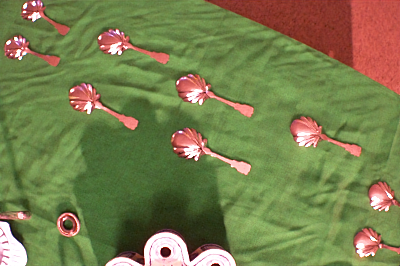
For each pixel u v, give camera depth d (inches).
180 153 18.32
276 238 17.53
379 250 17.31
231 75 19.36
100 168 18.22
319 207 17.87
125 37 19.69
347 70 19.54
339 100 19.14
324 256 17.30
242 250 17.39
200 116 18.86
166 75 19.33
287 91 19.20
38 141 18.48
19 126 18.64
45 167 18.18
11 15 20.20
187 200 17.92
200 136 18.50
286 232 17.60
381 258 17.21
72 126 18.68
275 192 18.04
